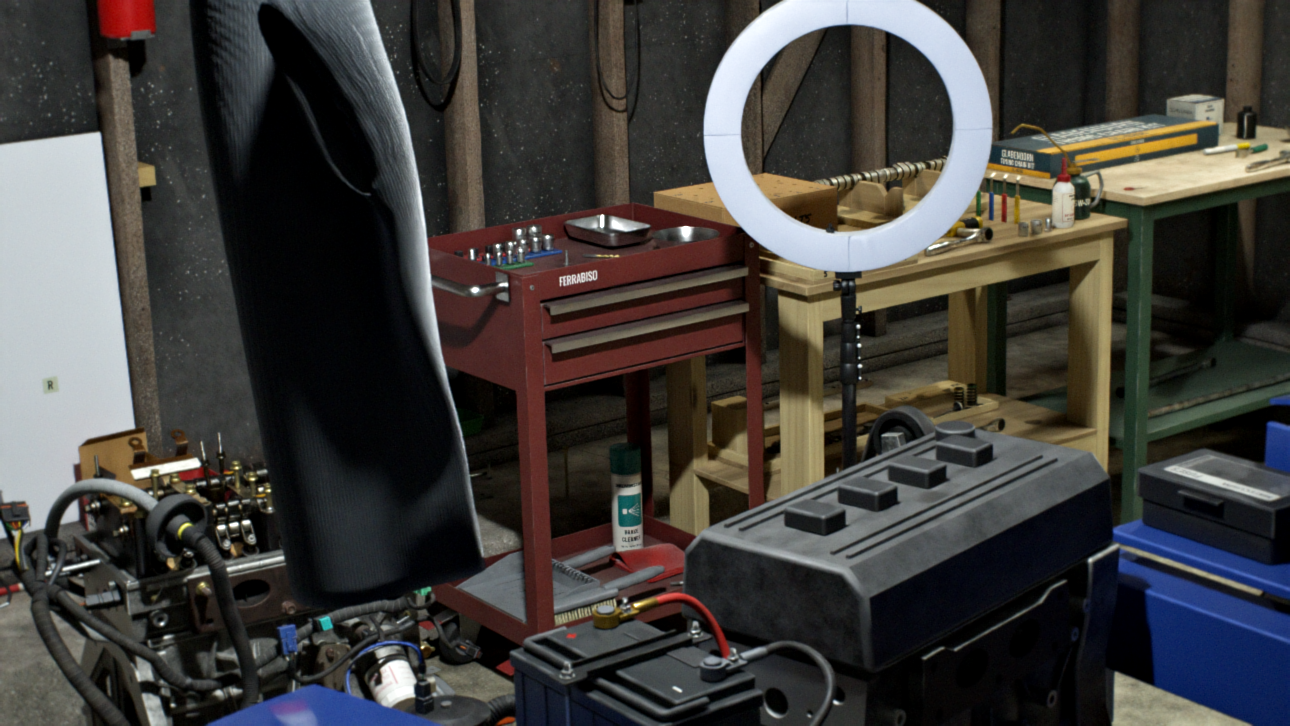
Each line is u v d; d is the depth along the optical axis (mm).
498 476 4953
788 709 2308
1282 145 5259
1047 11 6010
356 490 2270
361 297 2230
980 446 2516
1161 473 2685
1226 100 5665
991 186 4697
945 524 2336
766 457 4628
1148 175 4943
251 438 4787
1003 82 5962
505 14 4970
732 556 2306
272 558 3179
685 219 4379
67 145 4381
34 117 4356
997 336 5168
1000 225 4663
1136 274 4781
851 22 3623
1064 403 5194
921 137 5816
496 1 4949
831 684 2067
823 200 4515
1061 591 2472
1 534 4412
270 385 2220
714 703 2022
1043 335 6000
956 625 2328
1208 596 2594
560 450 5127
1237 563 2584
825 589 2231
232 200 2171
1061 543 2475
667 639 2133
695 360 4555
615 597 4351
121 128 4373
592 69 5130
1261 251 5773
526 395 3954
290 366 2209
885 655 2231
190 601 3120
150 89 4493
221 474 3321
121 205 4412
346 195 2212
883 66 5568
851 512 2375
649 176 5299
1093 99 6145
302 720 1834
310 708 1865
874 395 5487
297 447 2237
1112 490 5313
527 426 3970
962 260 4411
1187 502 2651
